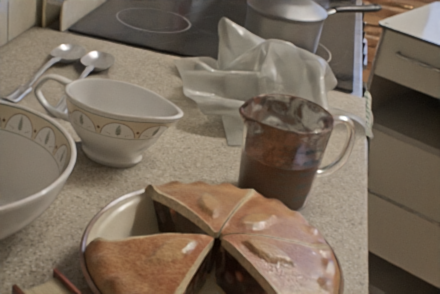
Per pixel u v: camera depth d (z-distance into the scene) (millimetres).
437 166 1780
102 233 644
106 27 1283
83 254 604
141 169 840
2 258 652
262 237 633
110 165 834
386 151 1860
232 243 614
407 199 1862
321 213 814
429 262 1876
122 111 874
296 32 1252
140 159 846
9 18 1123
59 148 715
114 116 779
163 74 1124
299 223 683
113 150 813
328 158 946
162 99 837
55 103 966
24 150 747
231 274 624
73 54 1129
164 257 584
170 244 596
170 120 792
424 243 1868
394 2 2922
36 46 1147
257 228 644
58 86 1018
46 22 1240
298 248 636
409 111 1967
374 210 1937
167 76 1119
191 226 661
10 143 754
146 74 1112
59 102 960
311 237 664
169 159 873
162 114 837
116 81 862
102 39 1237
